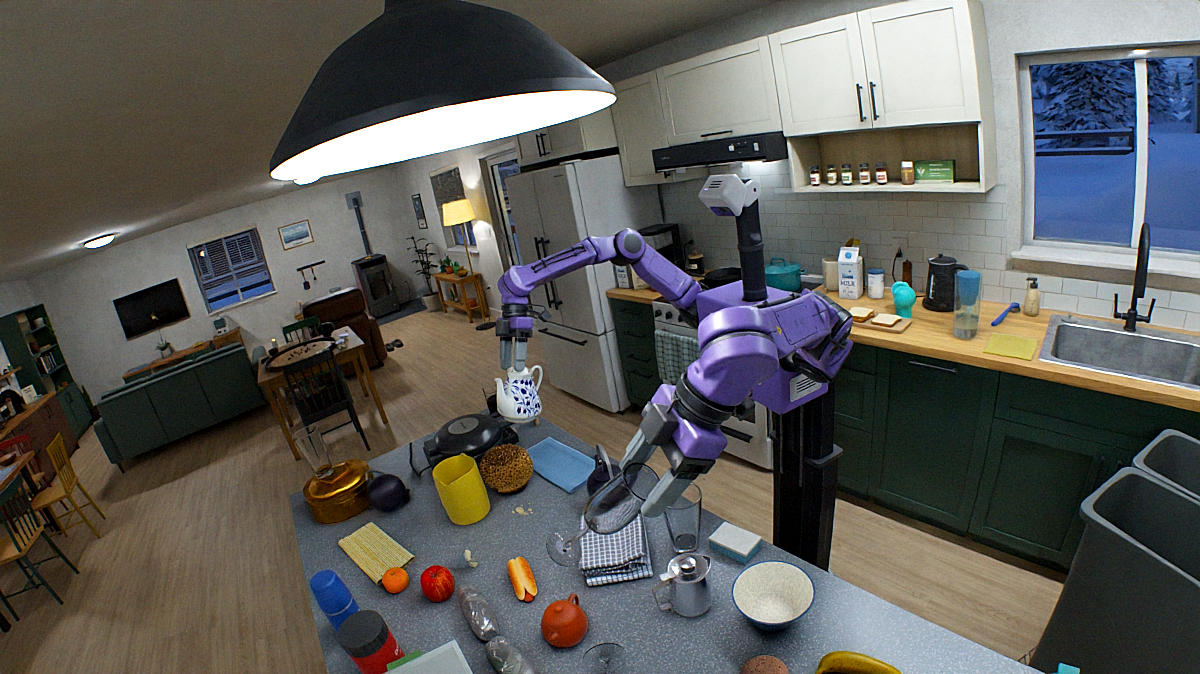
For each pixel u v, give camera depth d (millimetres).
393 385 4869
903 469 1852
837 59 1783
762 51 2041
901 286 1873
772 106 2118
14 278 4390
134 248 5937
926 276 2068
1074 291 1509
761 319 478
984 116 1449
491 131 677
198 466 3747
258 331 7302
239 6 1073
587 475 1331
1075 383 1172
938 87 1499
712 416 494
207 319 6778
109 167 2030
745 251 1145
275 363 3684
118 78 1147
